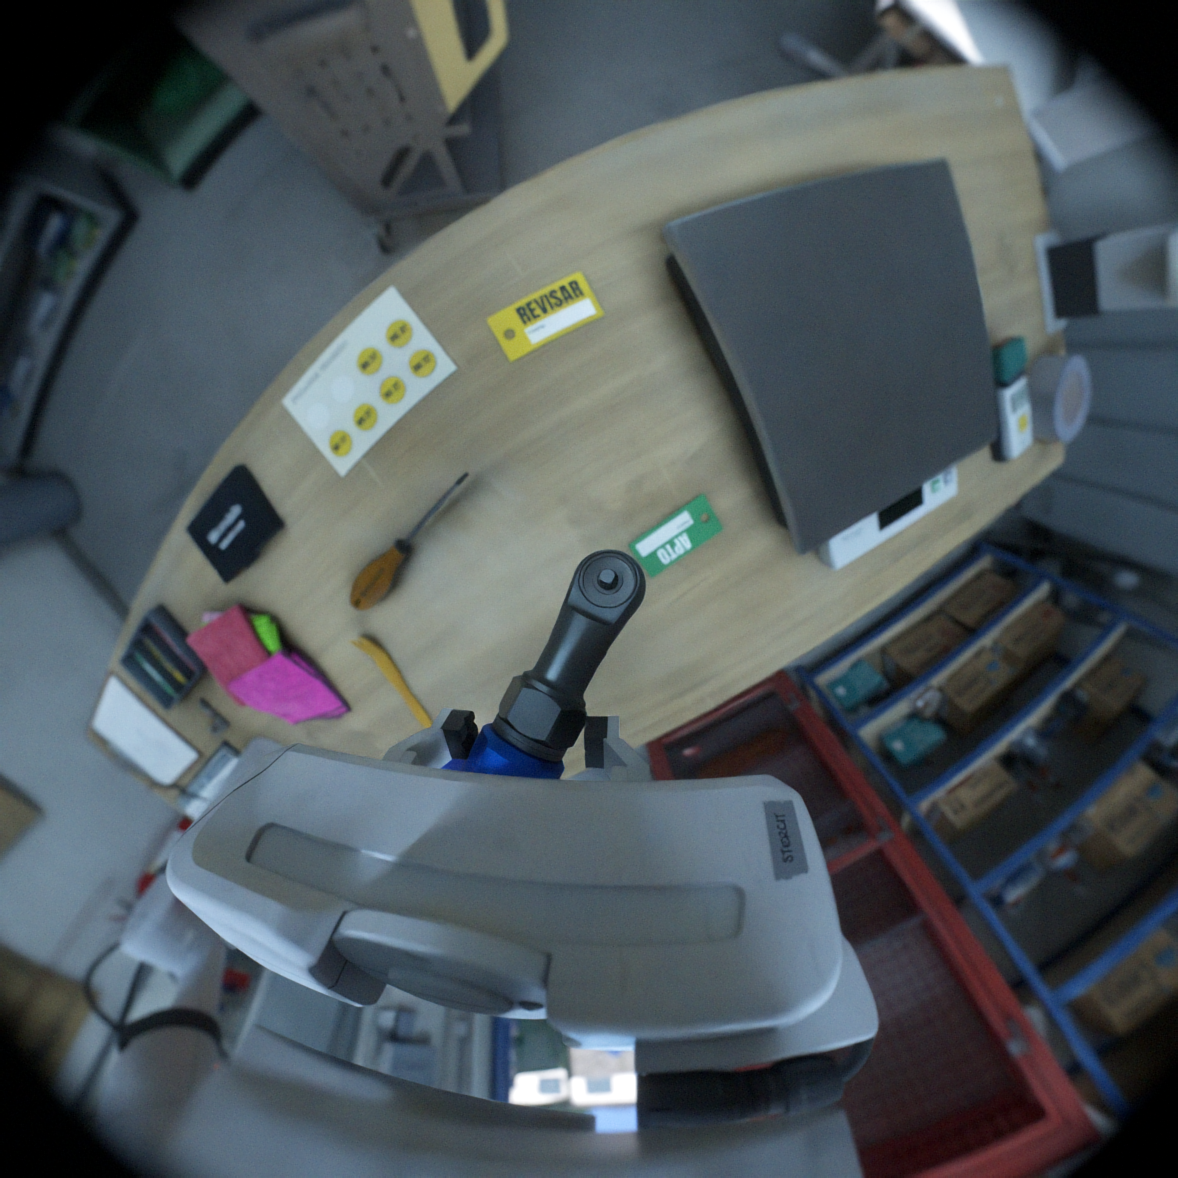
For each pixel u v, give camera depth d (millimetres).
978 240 216
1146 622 669
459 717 155
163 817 897
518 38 445
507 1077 1164
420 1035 1206
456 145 554
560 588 378
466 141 552
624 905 74
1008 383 272
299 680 363
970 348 227
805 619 437
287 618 351
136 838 756
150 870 695
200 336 719
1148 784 485
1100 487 836
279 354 827
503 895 75
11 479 612
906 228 176
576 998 51
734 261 195
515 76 517
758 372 237
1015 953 456
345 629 368
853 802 1124
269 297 730
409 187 594
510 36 439
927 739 1187
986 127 143
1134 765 546
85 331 550
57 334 466
